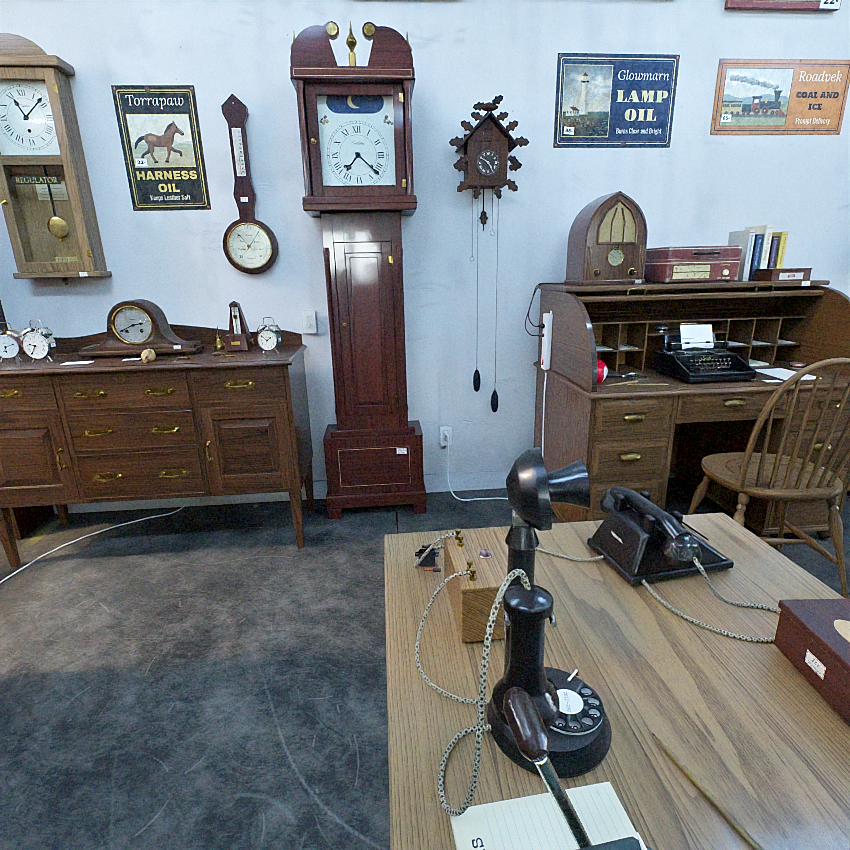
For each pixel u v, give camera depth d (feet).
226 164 7.949
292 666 5.595
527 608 1.429
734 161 8.616
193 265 8.327
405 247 8.541
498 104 7.599
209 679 5.442
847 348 7.360
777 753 1.768
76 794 4.269
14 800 4.232
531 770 1.713
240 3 7.372
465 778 1.707
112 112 7.617
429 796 1.651
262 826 3.991
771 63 8.220
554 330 8.086
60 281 8.219
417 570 2.884
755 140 8.549
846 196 8.954
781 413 7.088
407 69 6.975
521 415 9.593
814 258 9.225
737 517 6.295
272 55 7.590
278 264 8.440
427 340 9.025
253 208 8.071
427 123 8.035
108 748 4.677
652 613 2.487
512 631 1.497
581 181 8.489
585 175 8.468
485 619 2.276
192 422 7.177
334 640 5.972
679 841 1.507
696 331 7.709
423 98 7.930
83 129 7.646
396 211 7.643
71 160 7.410
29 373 6.729
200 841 3.895
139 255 8.212
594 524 3.347
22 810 4.151
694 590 2.653
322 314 8.735
